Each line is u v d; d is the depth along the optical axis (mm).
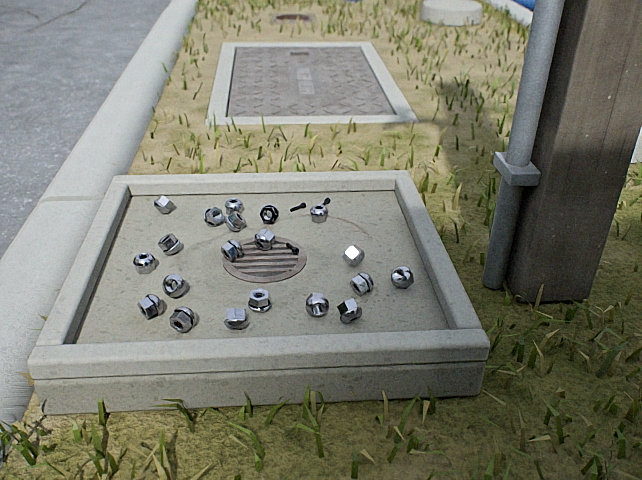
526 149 662
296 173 870
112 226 749
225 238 762
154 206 803
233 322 596
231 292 667
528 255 699
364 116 1276
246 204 839
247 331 612
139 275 691
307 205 839
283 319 629
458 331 580
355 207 837
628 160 642
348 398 589
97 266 680
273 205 791
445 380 586
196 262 715
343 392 584
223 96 1370
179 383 562
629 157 640
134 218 801
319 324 623
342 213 822
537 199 670
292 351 554
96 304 645
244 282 683
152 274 693
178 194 855
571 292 729
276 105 1328
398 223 801
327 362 562
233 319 597
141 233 769
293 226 790
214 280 685
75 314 600
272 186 859
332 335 572
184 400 573
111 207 776
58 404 564
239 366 557
